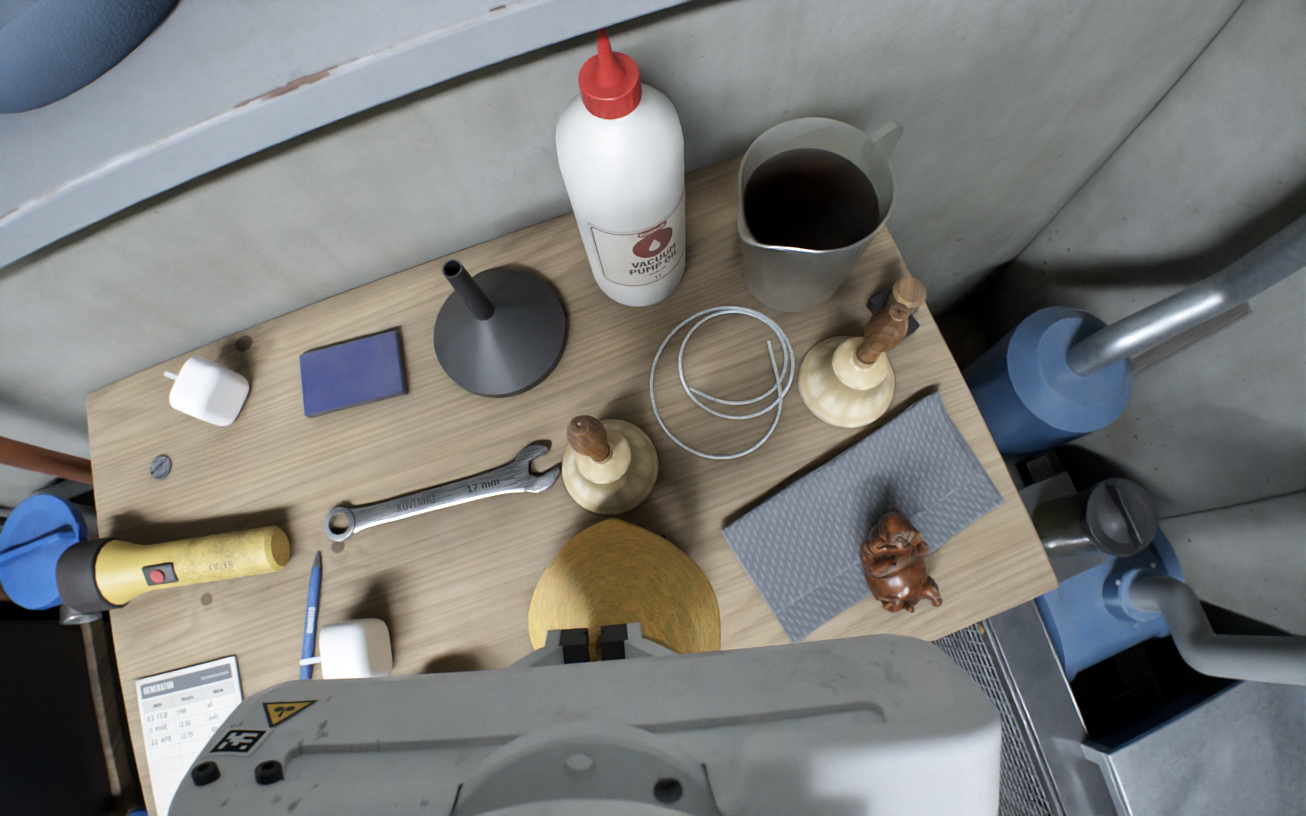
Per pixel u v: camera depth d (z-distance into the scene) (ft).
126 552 1.753
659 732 0.525
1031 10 1.878
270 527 1.799
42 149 0.605
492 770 0.431
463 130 1.629
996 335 4.734
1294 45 1.963
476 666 1.758
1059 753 2.909
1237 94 2.312
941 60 1.992
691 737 0.515
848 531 1.783
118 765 3.900
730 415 1.890
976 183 2.940
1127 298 3.350
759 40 1.675
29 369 1.820
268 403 1.997
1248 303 2.616
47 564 2.250
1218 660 2.259
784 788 0.415
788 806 0.416
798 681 0.573
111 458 1.984
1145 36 2.186
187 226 1.574
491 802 0.432
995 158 2.761
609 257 1.701
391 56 0.608
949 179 2.812
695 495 1.843
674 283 1.944
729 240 2.045
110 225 1.466
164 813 1.675
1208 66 2.393
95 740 3.865
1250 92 2.249
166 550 1.756
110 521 1.928
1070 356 2.906
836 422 1.855
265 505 1.912
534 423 1.928
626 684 0.588
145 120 0.601
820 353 1.876
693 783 0.439
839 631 1.725
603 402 1.932
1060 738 2.927
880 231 2.022
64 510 2.312
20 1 0.523
